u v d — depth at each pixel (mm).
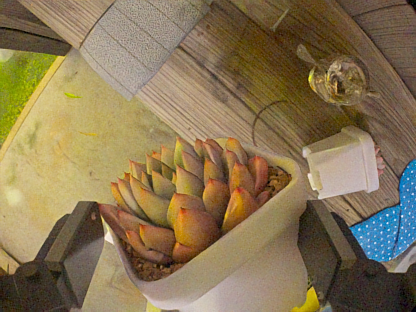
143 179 121
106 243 1344
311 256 104
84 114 1203
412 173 406
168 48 342
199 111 382
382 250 436
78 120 1207
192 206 98
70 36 352
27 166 1244
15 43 714
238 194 96
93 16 348
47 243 94
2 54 1116
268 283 120
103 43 334
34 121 1199
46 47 920
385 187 418
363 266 77
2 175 1249
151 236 94
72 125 1211
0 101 1167
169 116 382
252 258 111
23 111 1180
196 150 142
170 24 335
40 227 1316
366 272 73
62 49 1054
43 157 1238
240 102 382
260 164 120
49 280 73
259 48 366
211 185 99
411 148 405
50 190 1275
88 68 1159
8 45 685
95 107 1198
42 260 86
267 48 366
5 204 1284
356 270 76
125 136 1231
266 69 372
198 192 109
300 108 385
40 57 1134
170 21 334
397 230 426
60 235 93
